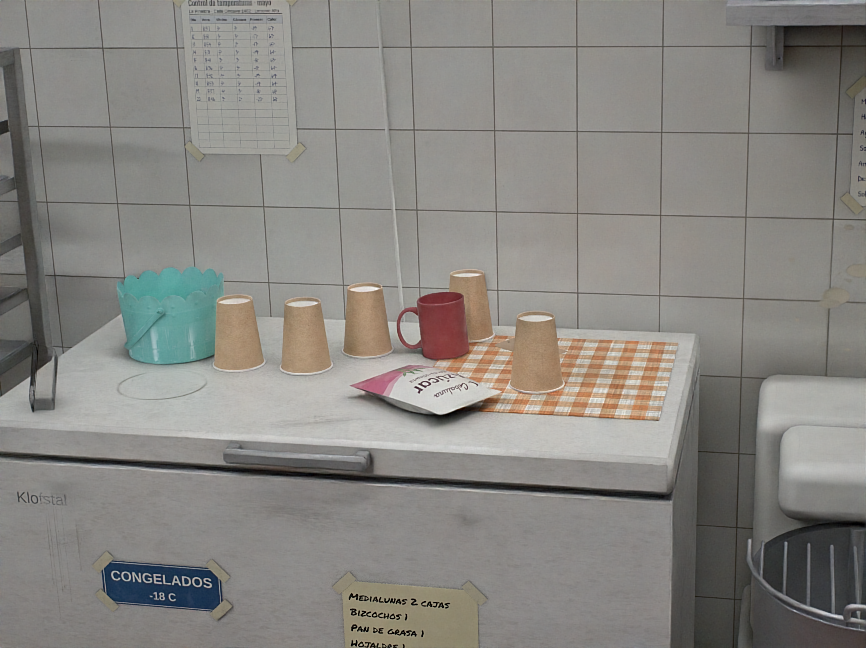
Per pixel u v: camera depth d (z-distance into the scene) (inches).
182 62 112.45
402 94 109.41
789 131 104.06
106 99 114.68
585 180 108.26
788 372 109.05
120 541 93.94
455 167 110.12
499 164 109.32
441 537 88.87
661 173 106.89
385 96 107.60
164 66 112.86
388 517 89.26
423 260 112.78
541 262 110.78
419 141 110.16
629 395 94.14
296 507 90.45
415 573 89.96
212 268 116.83
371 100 110.06
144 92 113.82
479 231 111.14
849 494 90.76
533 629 89.29
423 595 90.19
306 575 91.67
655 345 103.42
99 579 95.12
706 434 111.81
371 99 110.04
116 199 116.93
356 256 113.88
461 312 101.57
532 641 89.54
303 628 92.82
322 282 115.12
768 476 99.95
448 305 100.78
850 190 104.24
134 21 112.35
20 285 121.03
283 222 114.39
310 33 109.61
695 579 115.41
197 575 93.32
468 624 90.09
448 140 109.65
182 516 92.41
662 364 99.58
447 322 101.05
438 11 107.06
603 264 109.77
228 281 116.85
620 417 90.56
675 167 106.54
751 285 107.80
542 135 108.00
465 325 102.18
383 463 88.30
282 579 92.13
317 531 90.61
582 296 110.84
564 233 109.75
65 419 93.38
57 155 116.96
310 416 92.57
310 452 89.16
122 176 116.25
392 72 109.10
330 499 89.78
